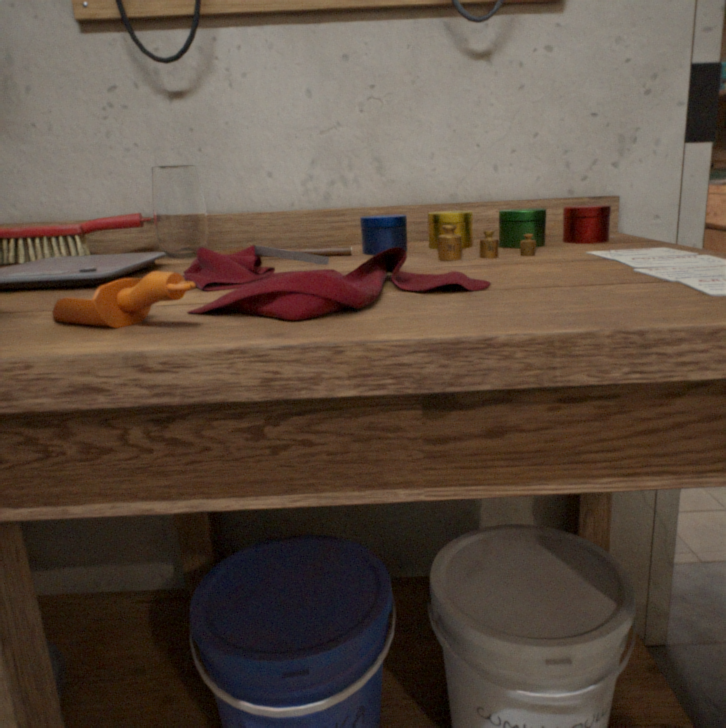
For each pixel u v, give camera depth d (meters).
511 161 1.035
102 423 0.454
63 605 1.156
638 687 0.913
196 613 0.743
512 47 0.989
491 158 1.033
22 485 0.466
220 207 1.046
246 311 0.499
